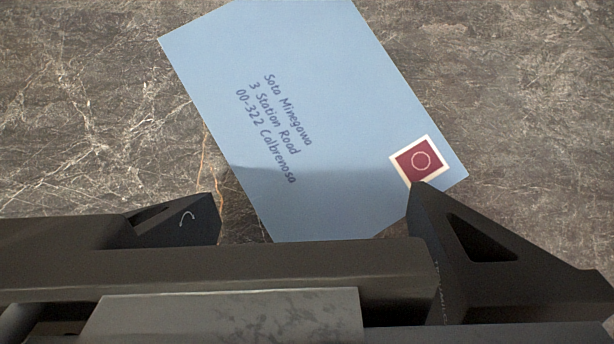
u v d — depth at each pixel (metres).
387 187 0.164
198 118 0.169
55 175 0.161
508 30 0.186
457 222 0.086
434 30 0.184
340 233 0.160
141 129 0.167
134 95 0.170
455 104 0.177
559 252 0.166
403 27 0.183
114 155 0.164
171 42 0.172
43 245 0.052
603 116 0.180
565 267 0.069
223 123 0.166
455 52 0.182
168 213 0.078
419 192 0.095
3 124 0.164
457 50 0.183
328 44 0.176
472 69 0.181
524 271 0.069
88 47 0.173
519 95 0.180
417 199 0.095
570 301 0.062
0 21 0.173
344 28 0.178
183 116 0.169
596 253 0.167
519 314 0.065
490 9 0.188
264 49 0.174
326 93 0.171
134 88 0.170
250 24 0.176
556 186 0.172
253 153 0.164
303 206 0.161
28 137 0.164
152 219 0.074
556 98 0.180
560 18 0.189
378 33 0.182
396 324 0.052
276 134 0.166
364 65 0.175
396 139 0.169
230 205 0.163
